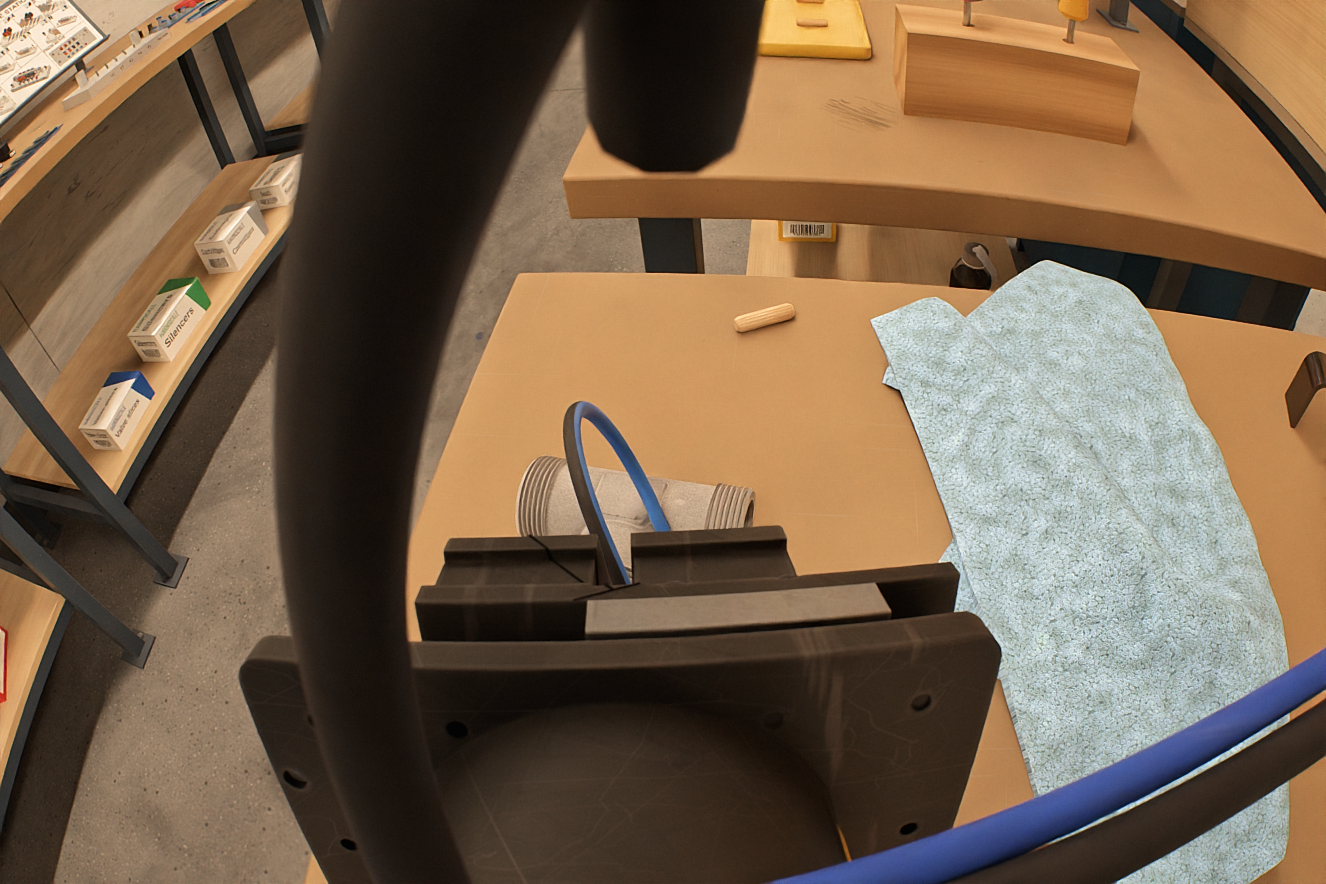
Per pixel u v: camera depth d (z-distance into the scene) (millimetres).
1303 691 56
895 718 92
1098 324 338
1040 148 472
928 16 481
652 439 337
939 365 324
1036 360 332
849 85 548
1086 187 438
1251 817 173
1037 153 468
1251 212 415
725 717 91
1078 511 255
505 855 67
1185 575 242
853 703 91
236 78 2039
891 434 323
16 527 940
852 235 1419
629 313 392
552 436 344
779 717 92
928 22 472
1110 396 307
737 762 83
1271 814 169
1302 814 172
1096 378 315
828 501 306
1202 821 51
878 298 380
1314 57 420
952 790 98
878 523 296
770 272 1367
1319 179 501
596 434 342
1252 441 291
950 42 455
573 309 399
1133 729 212
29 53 1090
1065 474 265
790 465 319
